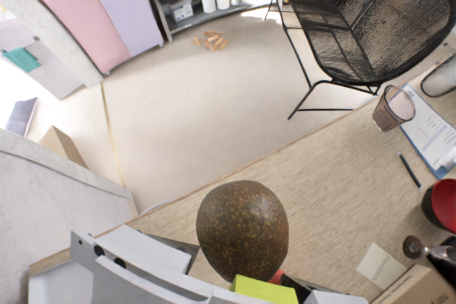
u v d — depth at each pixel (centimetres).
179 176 135.4
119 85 164.1
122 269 7.4
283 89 150.8
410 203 35.7
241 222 13.7
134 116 152.3
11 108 174.3
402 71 72.6
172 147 142.0
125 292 6.9
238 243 13.4
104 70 158.1
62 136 133.8
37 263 36.7
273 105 147.0
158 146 143.0
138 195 133.1
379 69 102.2
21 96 179.1
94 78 160.9
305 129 139.8
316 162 40.6
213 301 6.6
